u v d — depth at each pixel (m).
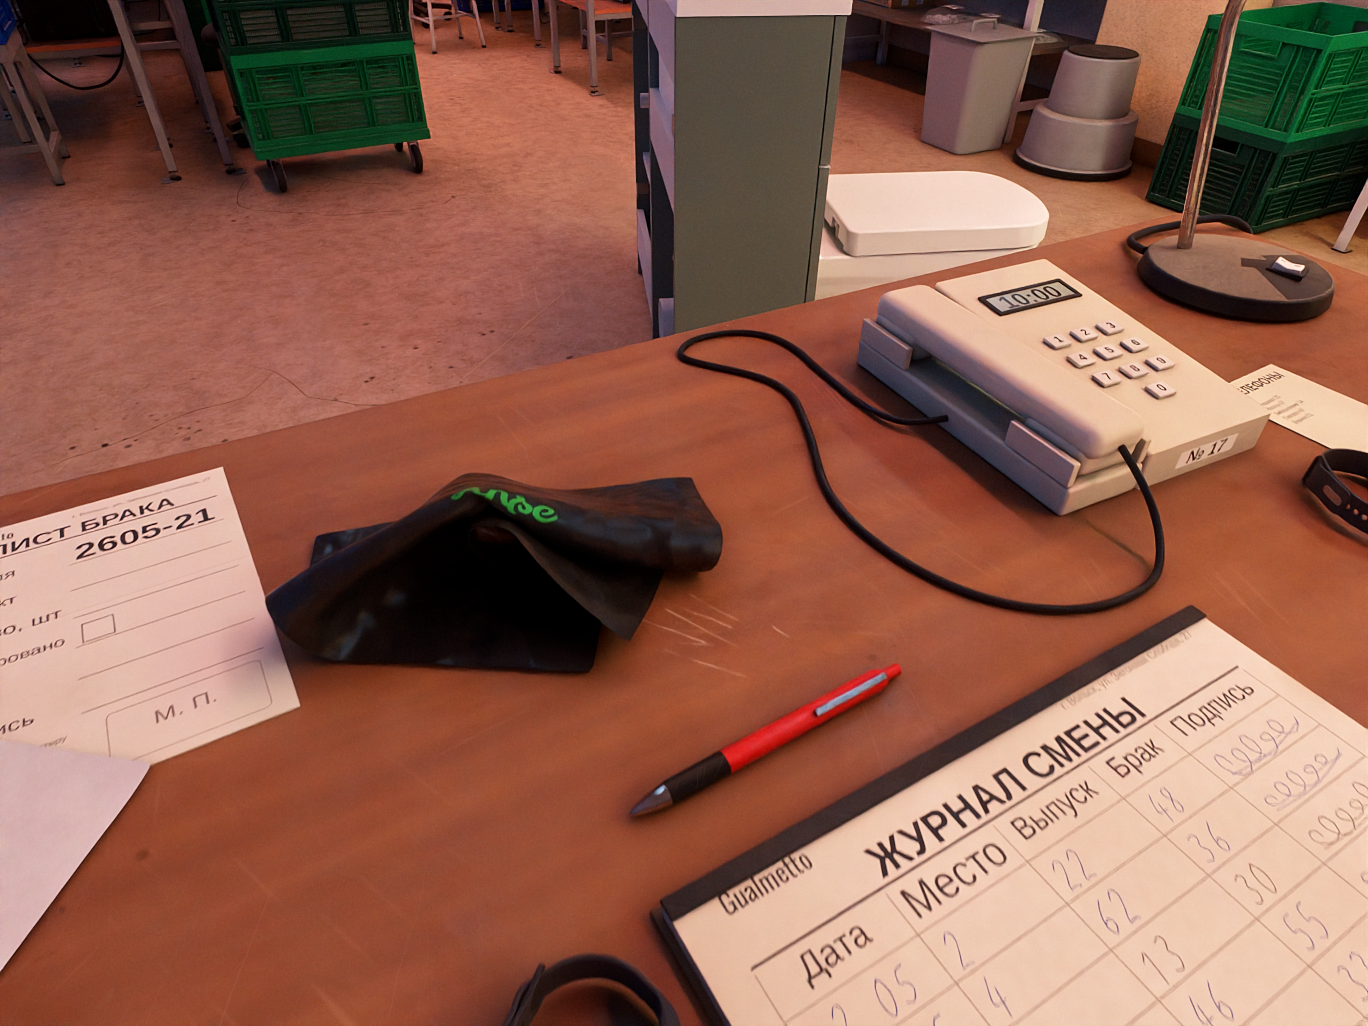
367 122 3.099
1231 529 0.483
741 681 0.395
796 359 0.631
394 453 0.534
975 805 0.336
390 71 3.074
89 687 0.387
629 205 3.032
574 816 0.340
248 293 2.447
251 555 0.459
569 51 5.031
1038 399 0.492
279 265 2.601
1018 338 0.573
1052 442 0.487
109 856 0.326
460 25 5.230
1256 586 0.447
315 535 0.472
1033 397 0.494
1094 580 0.449
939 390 0.559
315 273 2.558
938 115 3.531
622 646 0.411
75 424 1.915
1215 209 2.994
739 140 1.422
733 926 0.298
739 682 0.394
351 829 0.335
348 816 0.340
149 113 3.040
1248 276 0.700
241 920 0.307
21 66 4.613
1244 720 0.369
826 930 0.297
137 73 2.962
